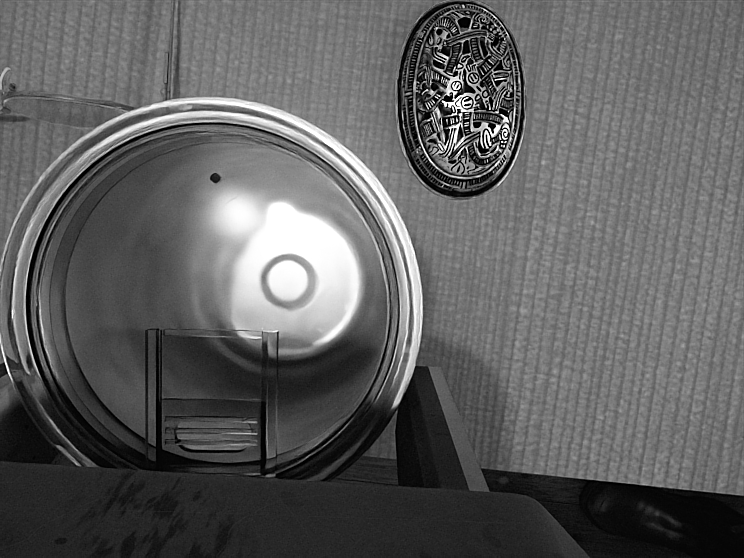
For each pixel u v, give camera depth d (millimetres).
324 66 206
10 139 204
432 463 82
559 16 209
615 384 218
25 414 101
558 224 213
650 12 210
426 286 213
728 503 963
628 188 213
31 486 54
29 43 202
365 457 934
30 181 205
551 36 209
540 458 218
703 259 216
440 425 94
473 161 201
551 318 215
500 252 213
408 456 99
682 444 220
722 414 220
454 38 197
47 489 53
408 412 104
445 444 87
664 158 213
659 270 216
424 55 199
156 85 204
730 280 217
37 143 204
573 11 209
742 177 215
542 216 213
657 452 220
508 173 211
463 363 215
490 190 211
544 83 210
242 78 205
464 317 214
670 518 878
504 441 217
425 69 199
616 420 219
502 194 212
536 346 216
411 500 56
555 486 950
